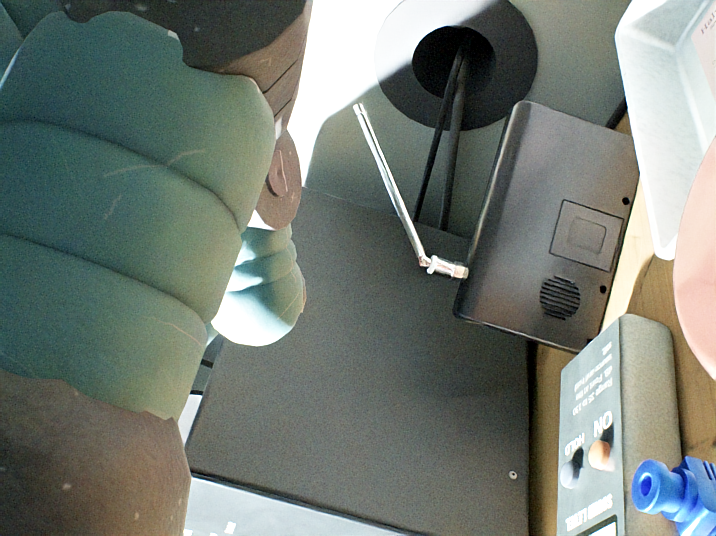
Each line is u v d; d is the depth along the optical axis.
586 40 0.498
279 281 0.095
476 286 0.433
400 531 0.405
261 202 0.089
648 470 0.228
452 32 0.608
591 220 0.444
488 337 0.516
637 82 0.411
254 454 0.411
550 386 0.491
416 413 0.459
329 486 0.411
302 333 0.474
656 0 0.435
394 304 0.512
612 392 0.338
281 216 0.093
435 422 0.458
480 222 0.444
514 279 0.435
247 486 0.399
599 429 0.340
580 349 0.437
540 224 0.440
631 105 0.393
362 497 0.412
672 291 0.373
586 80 0.520
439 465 0.439
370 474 0.423
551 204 0.442
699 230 0.195
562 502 0.354
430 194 0.618
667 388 0.335
